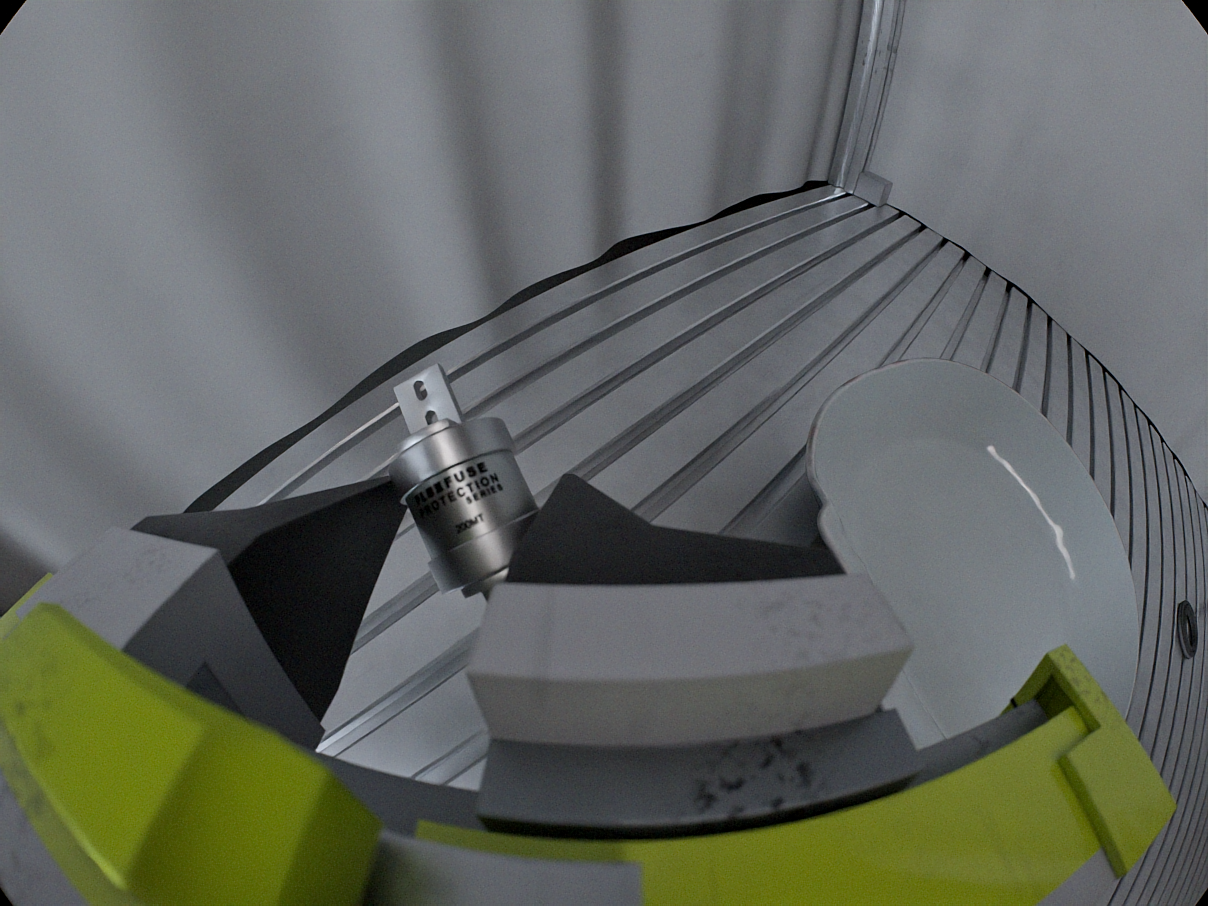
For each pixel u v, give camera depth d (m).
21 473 0.075
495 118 0.189
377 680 0.152
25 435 0.074
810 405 0.230
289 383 0.207
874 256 0.340
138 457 0.153
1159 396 0.207
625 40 0.193
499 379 0.245
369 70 0.126
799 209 0.396
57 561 0.109
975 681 0.132
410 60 0.131
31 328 0.063
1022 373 0.259
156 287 0.117
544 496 0.207
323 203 0.163
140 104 0.054
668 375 0.243
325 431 0.228
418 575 0.180
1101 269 0.223
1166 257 0.131
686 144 0.284
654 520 0.194
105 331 0.104
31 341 0.065
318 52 0.103
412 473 0.080
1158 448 0.206
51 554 0.103
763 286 0.299
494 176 0.216
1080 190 0.201
